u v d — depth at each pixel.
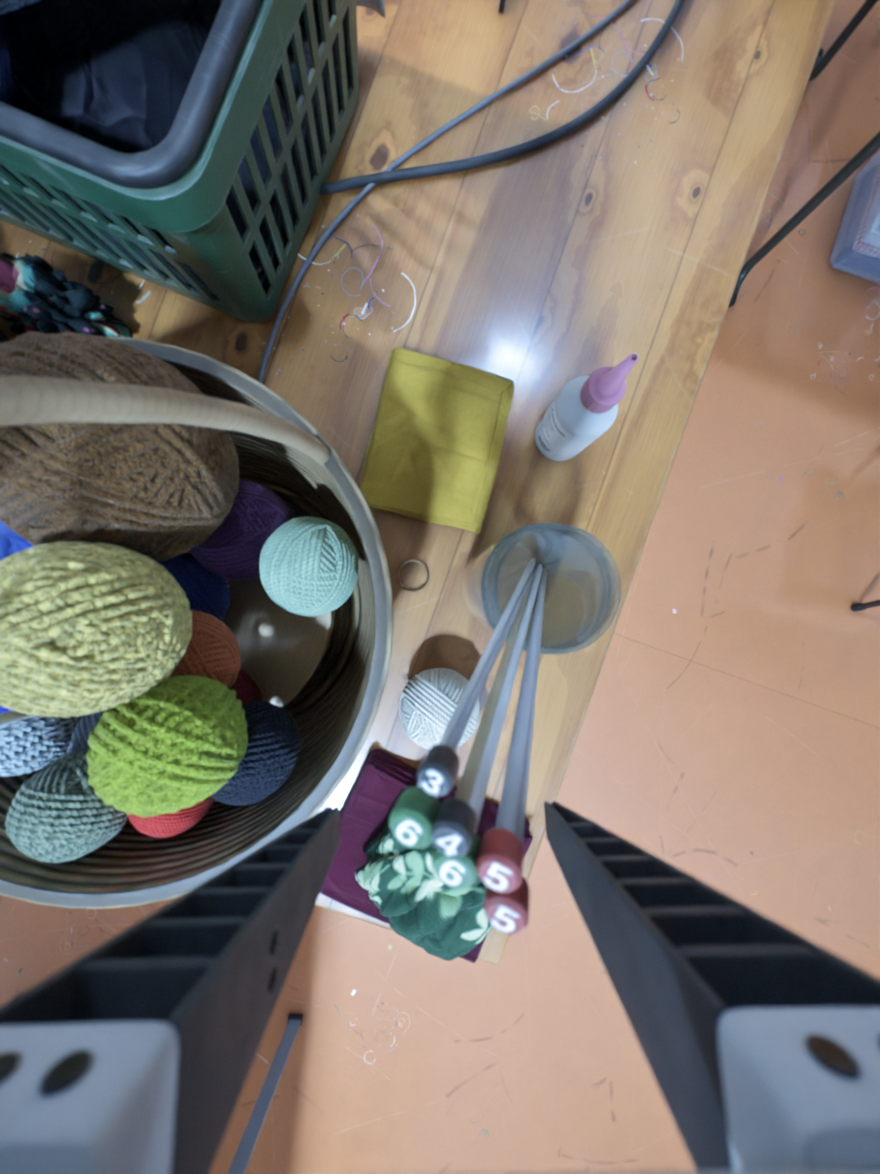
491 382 0.356
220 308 0.353
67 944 1.091
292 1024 1.087
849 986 0.058
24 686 0.149
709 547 1.157
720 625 1.157
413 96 0.370
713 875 1.152
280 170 0.293
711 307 0.379
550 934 1.136
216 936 0.072
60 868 0.223
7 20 0.253
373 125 0.369
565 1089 1.135
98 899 0.212
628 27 0.377
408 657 0.368
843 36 1.054
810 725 1.164
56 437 0.157
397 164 0.365
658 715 1.149
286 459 0.300
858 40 1.179
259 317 0.353
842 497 1.171
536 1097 1.132
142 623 0.167
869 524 1.173
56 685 0.153
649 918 0.072
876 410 1.176
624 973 0.077
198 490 0.192
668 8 0.379
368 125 0.369
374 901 0.325
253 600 0.310
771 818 1.159
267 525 0.259
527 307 0.373
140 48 0.260
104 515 0.172
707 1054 0.053
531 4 0.374
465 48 0.372
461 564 0.370
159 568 0.186
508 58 0.373
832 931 1.164
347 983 1.116
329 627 0.313
